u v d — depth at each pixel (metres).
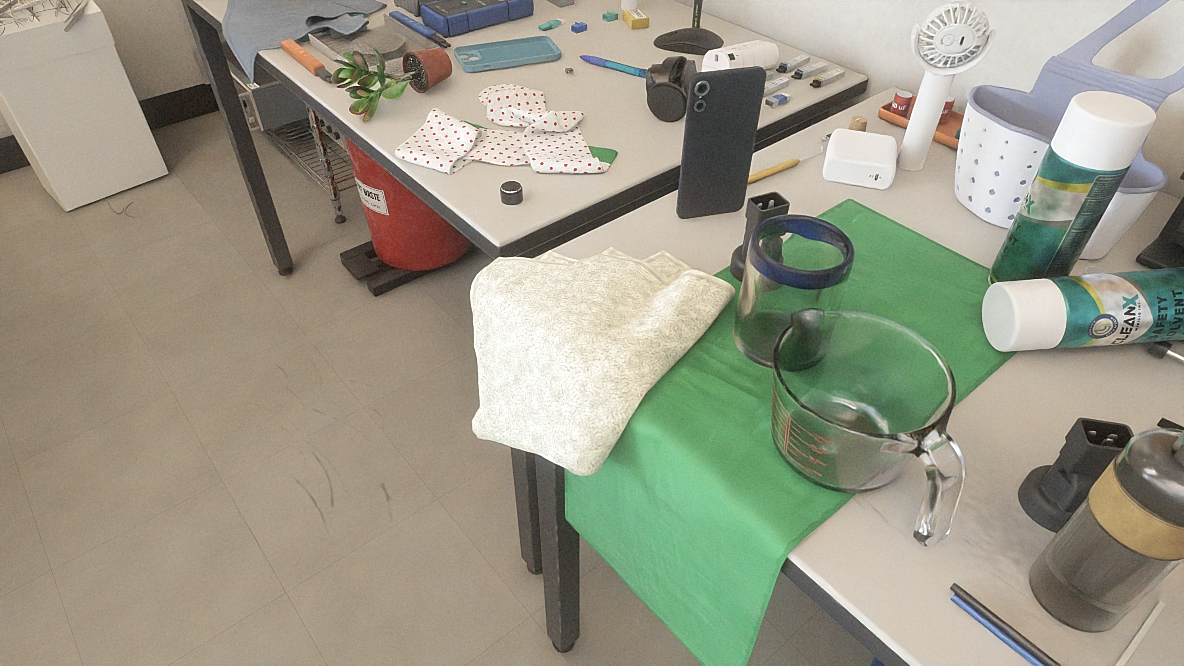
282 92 2.230
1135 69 0.827
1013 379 0.636
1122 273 0.631
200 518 1.412
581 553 1.361
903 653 0.465
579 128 0.956
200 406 1.617
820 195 0.846
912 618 0.480
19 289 1.905
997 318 0.647
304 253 2.021
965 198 0.817
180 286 1.916
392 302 1.874
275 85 2.206
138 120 2.175
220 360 1.721
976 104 0.768
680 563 0.639
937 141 0.934
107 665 1.209
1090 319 0.613
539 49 1.138
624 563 0.735
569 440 0.610
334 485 1.468
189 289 1.908
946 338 0.672
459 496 1.450
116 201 2.204
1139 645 0.468
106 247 2.038
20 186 2.262
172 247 2.039
